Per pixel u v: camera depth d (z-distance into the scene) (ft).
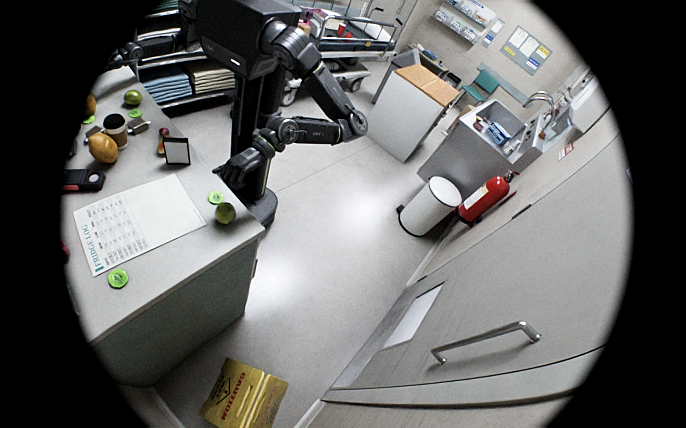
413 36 15.844
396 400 2.304
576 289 1.522
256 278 5.039
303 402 4.097
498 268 2.867
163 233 2.011
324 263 5.821
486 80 14.306
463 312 2.733
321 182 7.287
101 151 1.918
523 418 1.127
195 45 3.151
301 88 9.896
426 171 7.371
